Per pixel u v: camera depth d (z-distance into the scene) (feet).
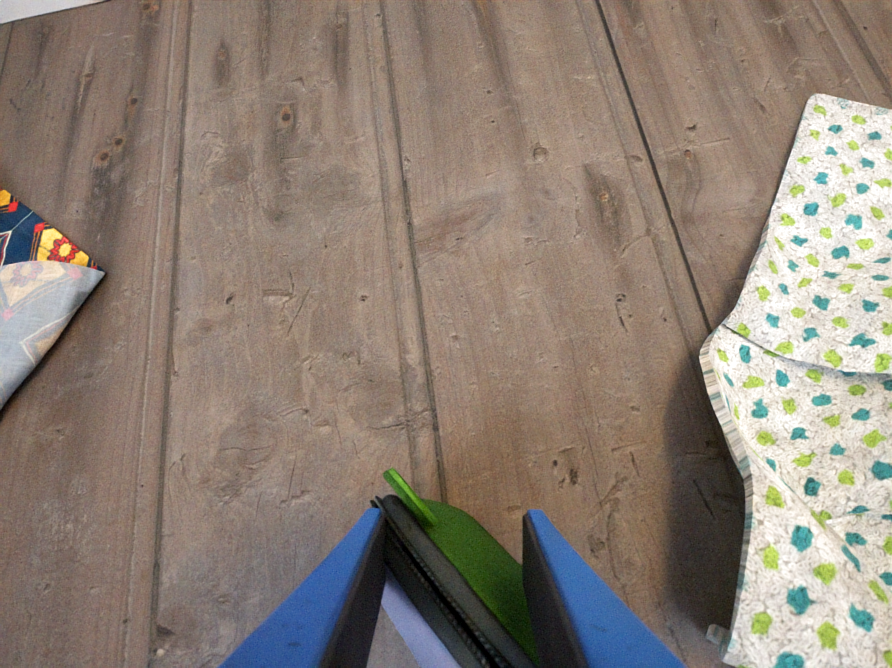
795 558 0.576
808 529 0.590
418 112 1.088
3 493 0.894
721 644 0.607
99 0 1.318
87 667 0.784
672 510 0.773
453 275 0.947
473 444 0.838
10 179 1.145
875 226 0.875
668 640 0.717
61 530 0.861
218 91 1.170
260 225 1.031
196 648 0.777
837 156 0.924
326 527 0.817
